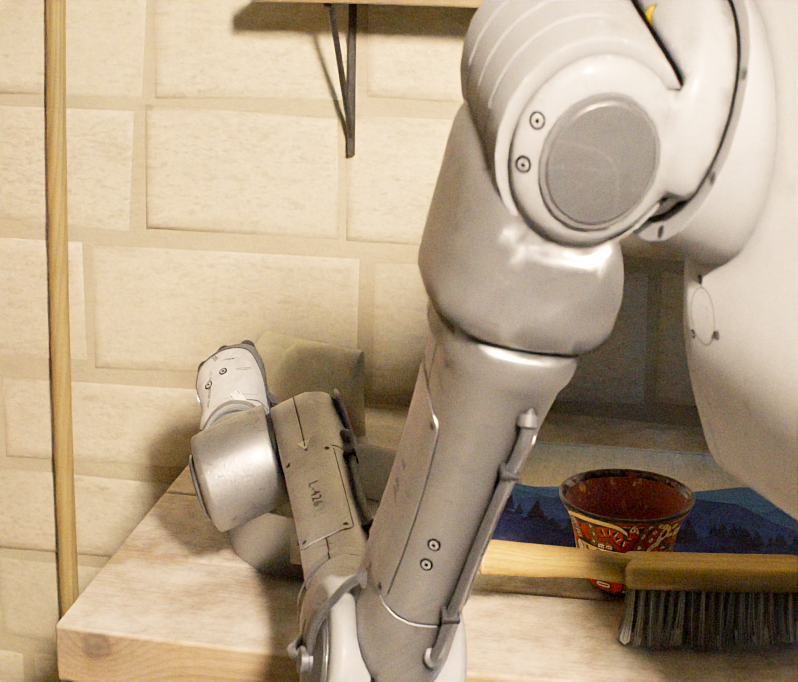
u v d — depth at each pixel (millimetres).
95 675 1295
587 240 788
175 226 1885
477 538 904
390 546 932
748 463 850
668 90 756
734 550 1468
